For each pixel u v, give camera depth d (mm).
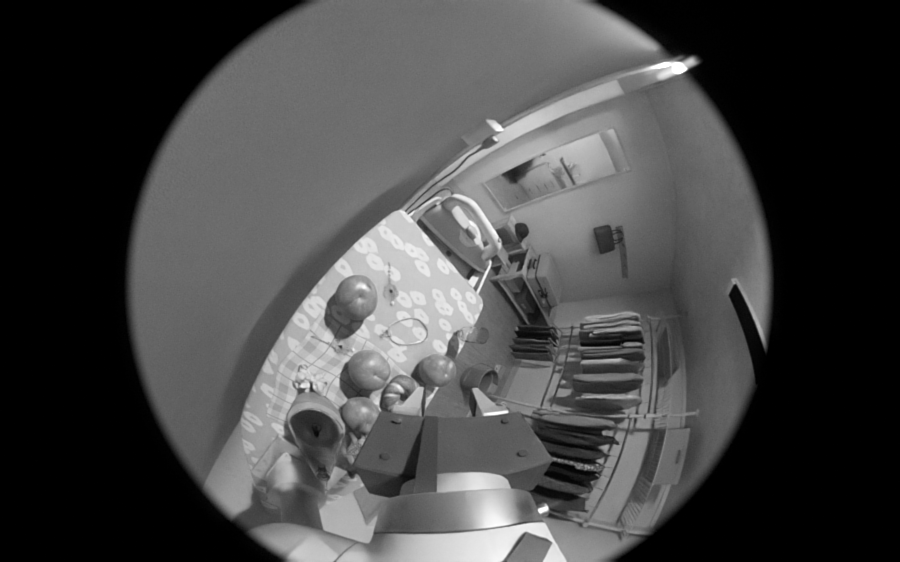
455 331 481
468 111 176
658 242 822
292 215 118
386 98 70
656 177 490
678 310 687
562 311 2215
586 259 1611
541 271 1585
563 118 701
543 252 1910
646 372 771
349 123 74
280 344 213
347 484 180
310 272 365
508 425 95
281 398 180
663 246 791
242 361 153
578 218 1351
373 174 216
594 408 952
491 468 54
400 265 411
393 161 224
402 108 96
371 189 275
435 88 84
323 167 102
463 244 500
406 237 429
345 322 315
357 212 336
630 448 401
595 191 1037
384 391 324
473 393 168
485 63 60
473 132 292
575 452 572
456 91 103
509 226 1644
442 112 145
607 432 703
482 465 58
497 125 285
